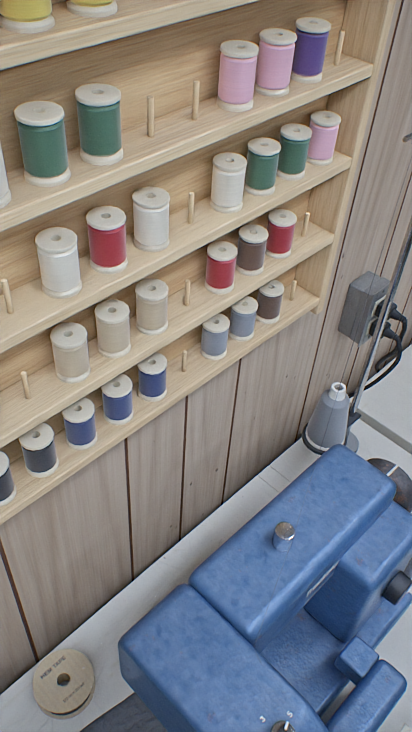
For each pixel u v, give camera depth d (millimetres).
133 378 694
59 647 861
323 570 718
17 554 738
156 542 1011
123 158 465
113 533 886
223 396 905
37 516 725
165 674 618
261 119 542
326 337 1067
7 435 523
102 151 450
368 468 803
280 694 611
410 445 1143
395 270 860
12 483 582
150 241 541
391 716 822
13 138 434
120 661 673
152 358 664
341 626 819
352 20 617
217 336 707
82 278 518
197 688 611
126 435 658
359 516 755
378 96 776
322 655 836
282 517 747
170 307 646
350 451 823
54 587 845
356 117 663
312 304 816
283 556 712
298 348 1007
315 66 572
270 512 751
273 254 713
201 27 501
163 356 667
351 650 781
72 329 549
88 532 832
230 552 712
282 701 607
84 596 926
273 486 1059
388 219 991
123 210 546
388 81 771
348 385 1290
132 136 490
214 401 893
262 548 717
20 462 619
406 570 887
